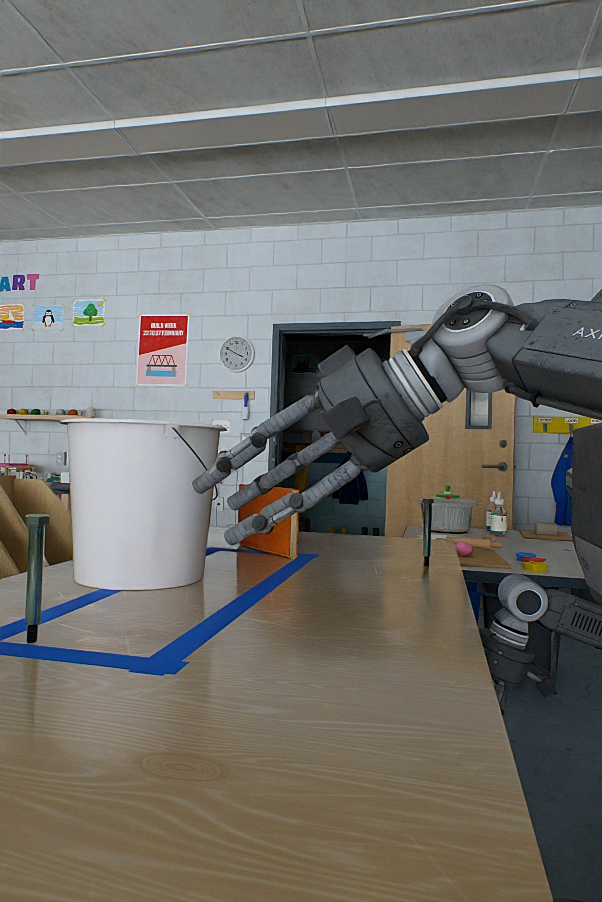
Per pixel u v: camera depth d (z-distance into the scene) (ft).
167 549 3.045
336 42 8.843
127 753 1.364
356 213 14.813
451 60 9.160
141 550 2.990
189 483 3.101
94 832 1.079
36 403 17.240
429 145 11.580
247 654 2.074
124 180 13.456
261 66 9.426
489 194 13.578
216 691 1.738
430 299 14.830
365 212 14.739
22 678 1.797
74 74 9.771
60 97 10.434
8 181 13.723
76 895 0.927
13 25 8.741
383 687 1.810
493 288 1.608
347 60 9.226
